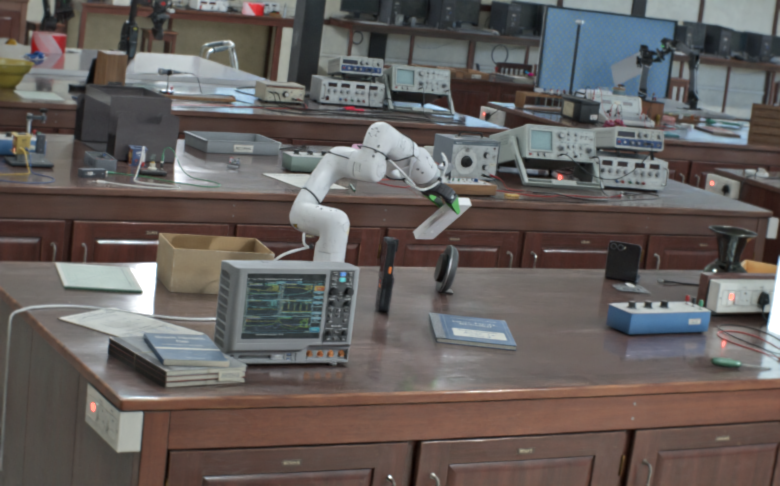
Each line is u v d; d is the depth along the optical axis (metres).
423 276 5.170
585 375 4.214
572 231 7.034
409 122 9.129
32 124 8.157
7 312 4.497
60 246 5.985
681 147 10.051
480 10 19.088
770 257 8.474
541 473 4.110
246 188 6.369
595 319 4.865
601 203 7.097
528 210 6.905
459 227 6.768
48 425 4.168
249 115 8.673
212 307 4.444
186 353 3.759
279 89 9.286
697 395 4.298
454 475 3.990
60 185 5.957
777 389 4.430
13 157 6.338
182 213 6.195
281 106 9.107
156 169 6.453
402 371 4.045
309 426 3.778
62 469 4.069
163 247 4.653
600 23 14.352
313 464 3.801
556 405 4.089
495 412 4.008
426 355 4.224
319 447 3.800
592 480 4.192
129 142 6.653
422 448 3.929
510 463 4.065
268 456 3.742
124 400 3.545
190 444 3.648
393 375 3.999
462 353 4.287
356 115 9.151
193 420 3.638
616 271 5.463
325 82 9.486
